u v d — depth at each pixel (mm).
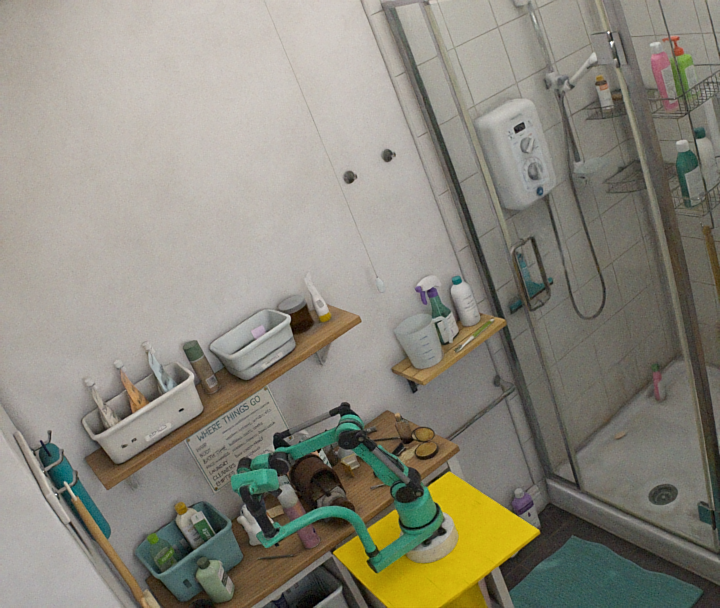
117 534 2286
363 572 2058
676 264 1995
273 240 2386
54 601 1387
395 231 2601
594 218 3054
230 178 2281
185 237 2244
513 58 2717
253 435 2463
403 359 2701
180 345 2293
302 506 2192
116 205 2125
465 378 2863
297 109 2348
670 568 2664
